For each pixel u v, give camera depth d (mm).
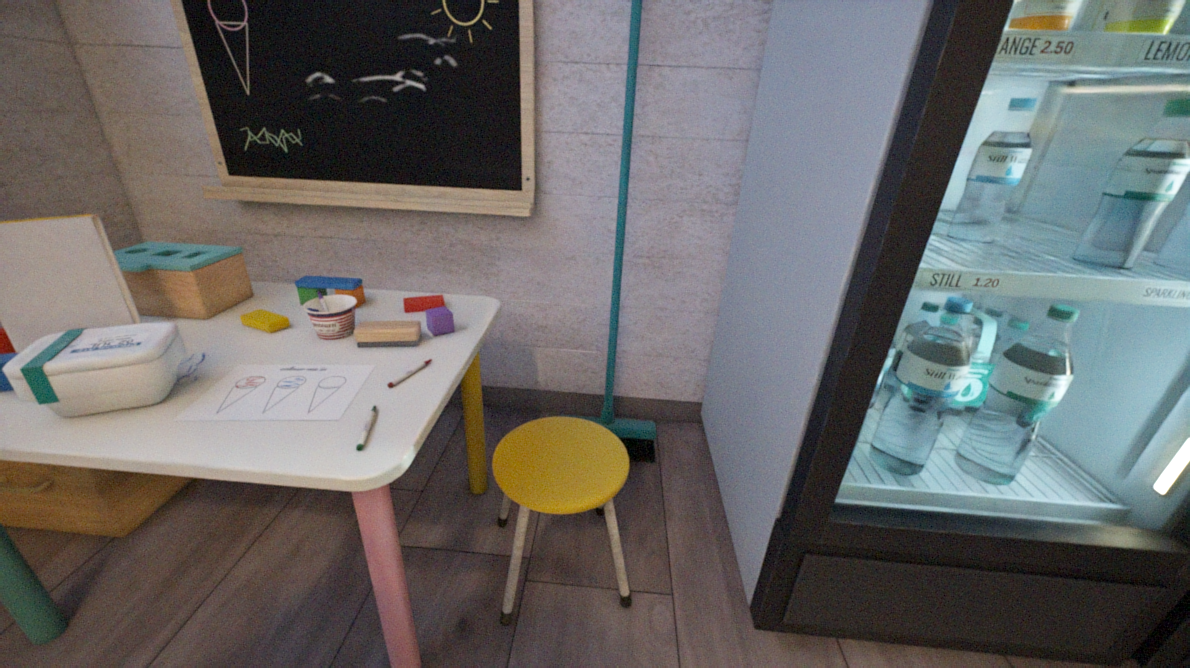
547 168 1202
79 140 1198
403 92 1124
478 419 1100
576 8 1052
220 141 1208
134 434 589
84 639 843
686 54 1072
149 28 1138
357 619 894
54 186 1152
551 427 977
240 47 1111
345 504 1145
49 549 1003
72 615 880
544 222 1262
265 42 1102
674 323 1356
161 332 650
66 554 994
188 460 551
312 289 952
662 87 1104
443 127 1151
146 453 559
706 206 1211
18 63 1068
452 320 872
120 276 763
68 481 972
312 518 1103
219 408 642
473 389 1059
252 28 1092
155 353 611
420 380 728
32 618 810
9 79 1054
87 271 733
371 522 633
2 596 777
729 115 1118
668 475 1279
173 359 649
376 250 1334
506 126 1138
